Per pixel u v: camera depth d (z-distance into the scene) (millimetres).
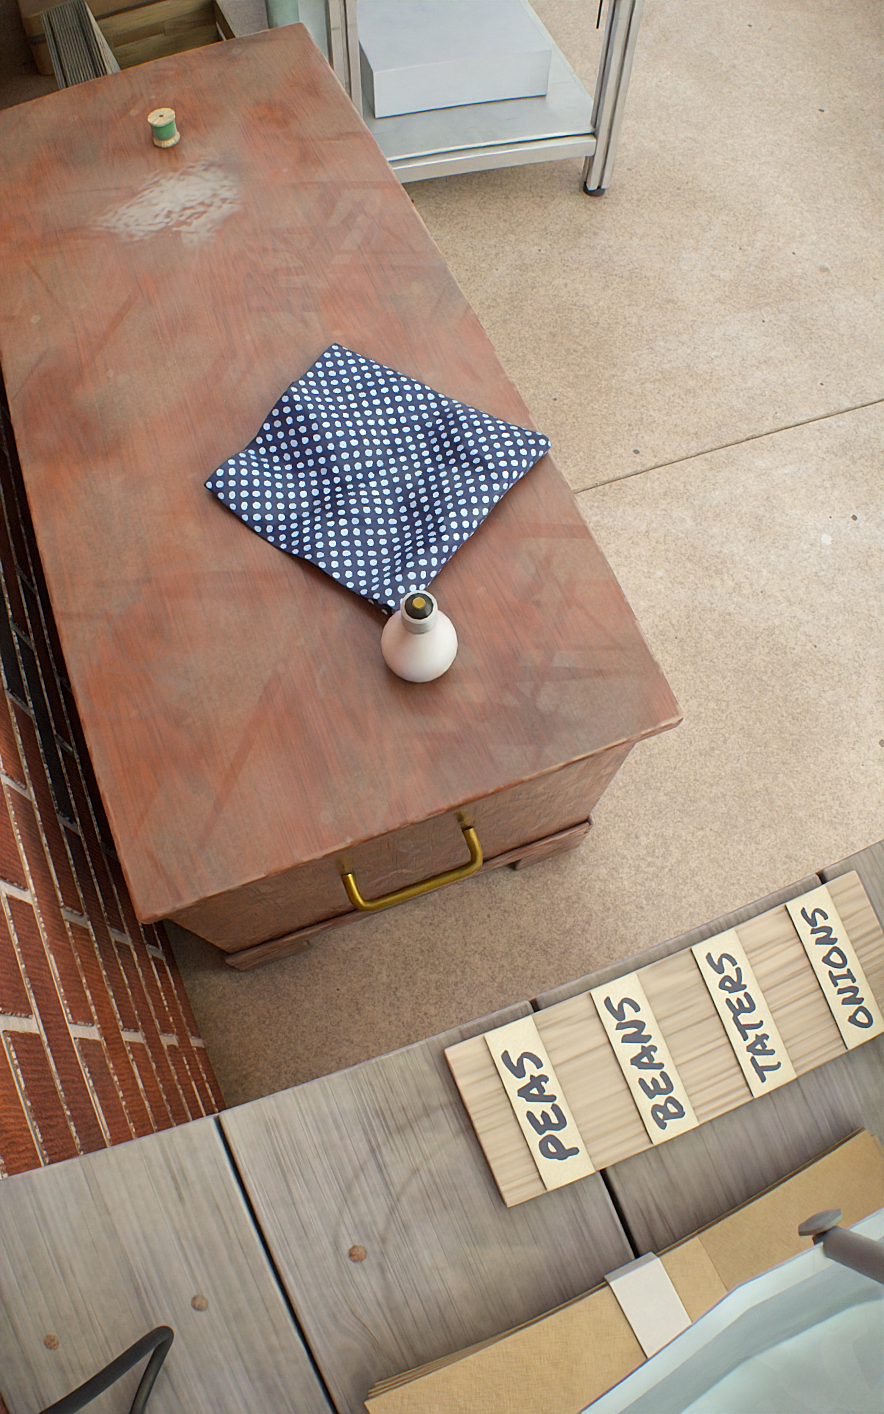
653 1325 370
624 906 1241
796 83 1817
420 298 944
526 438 857
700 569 1403
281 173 1010
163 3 1527
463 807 781
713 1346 151
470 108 1541
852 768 1303
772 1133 412
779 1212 387
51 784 932
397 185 1002
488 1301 388
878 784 1295
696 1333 145
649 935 1229
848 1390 186
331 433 862
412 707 799
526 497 865
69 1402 247
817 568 1406
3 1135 513
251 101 1059
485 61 1461
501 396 902
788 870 1256
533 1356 367
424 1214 402
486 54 1455
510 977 1211
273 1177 407
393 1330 383
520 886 1250
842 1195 389
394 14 1499
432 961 1218
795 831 1274
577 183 1675
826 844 1267
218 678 807
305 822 767
